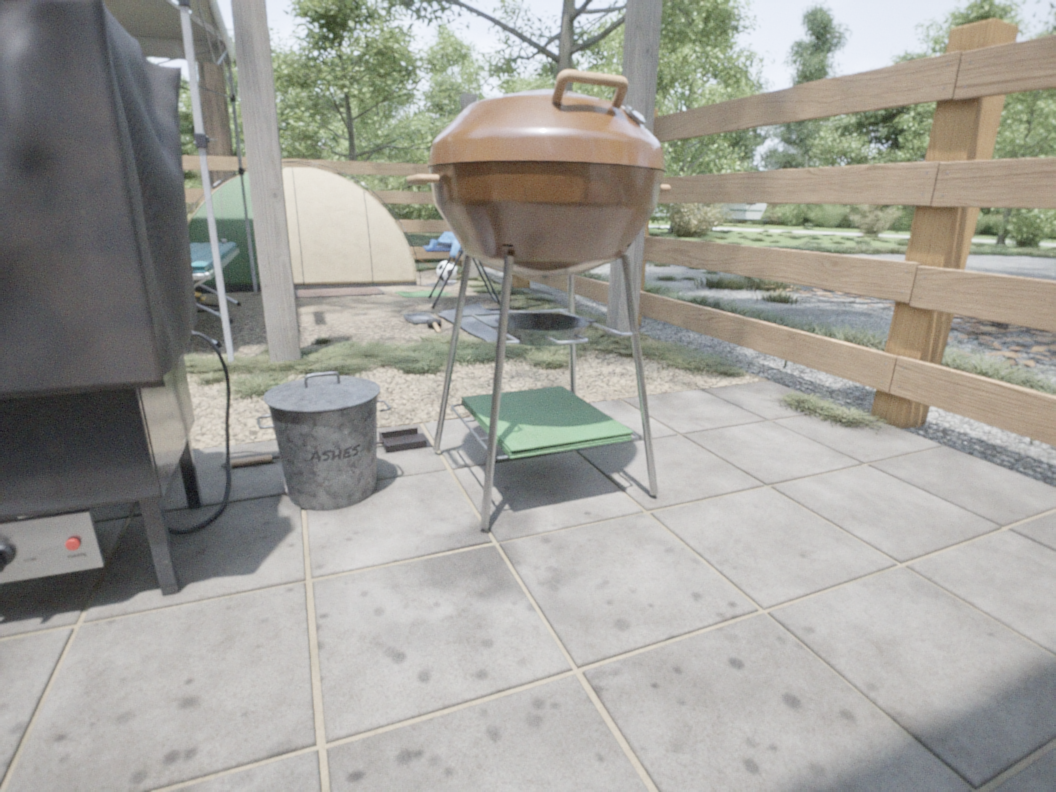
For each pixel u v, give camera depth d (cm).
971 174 170.0
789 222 4724.6
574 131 109.4
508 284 124.1
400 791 72.5
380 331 348.6
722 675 92.4
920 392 193.1
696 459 174.6
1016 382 219.7
